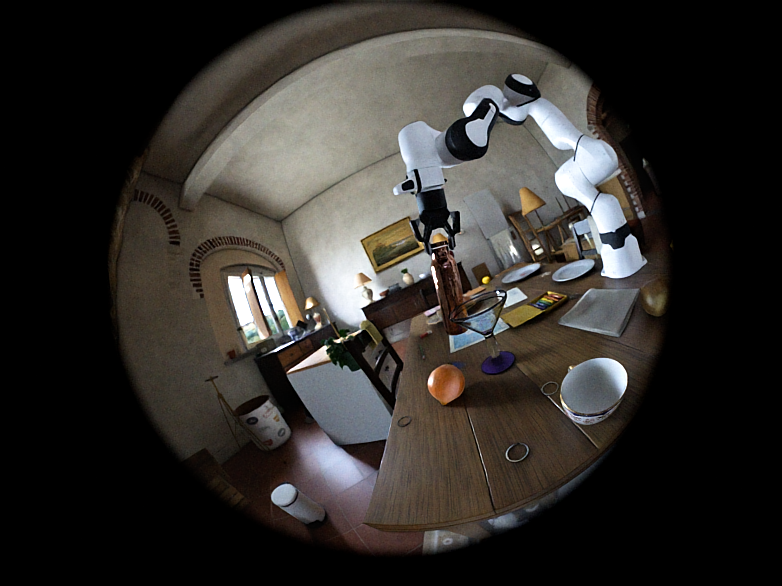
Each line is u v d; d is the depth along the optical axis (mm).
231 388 1363
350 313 3764
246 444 1024
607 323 177
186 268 1357
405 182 371
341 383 1027
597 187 1905
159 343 706
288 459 848
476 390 297
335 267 3825
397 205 3618
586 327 224
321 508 354
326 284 3858
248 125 1137
